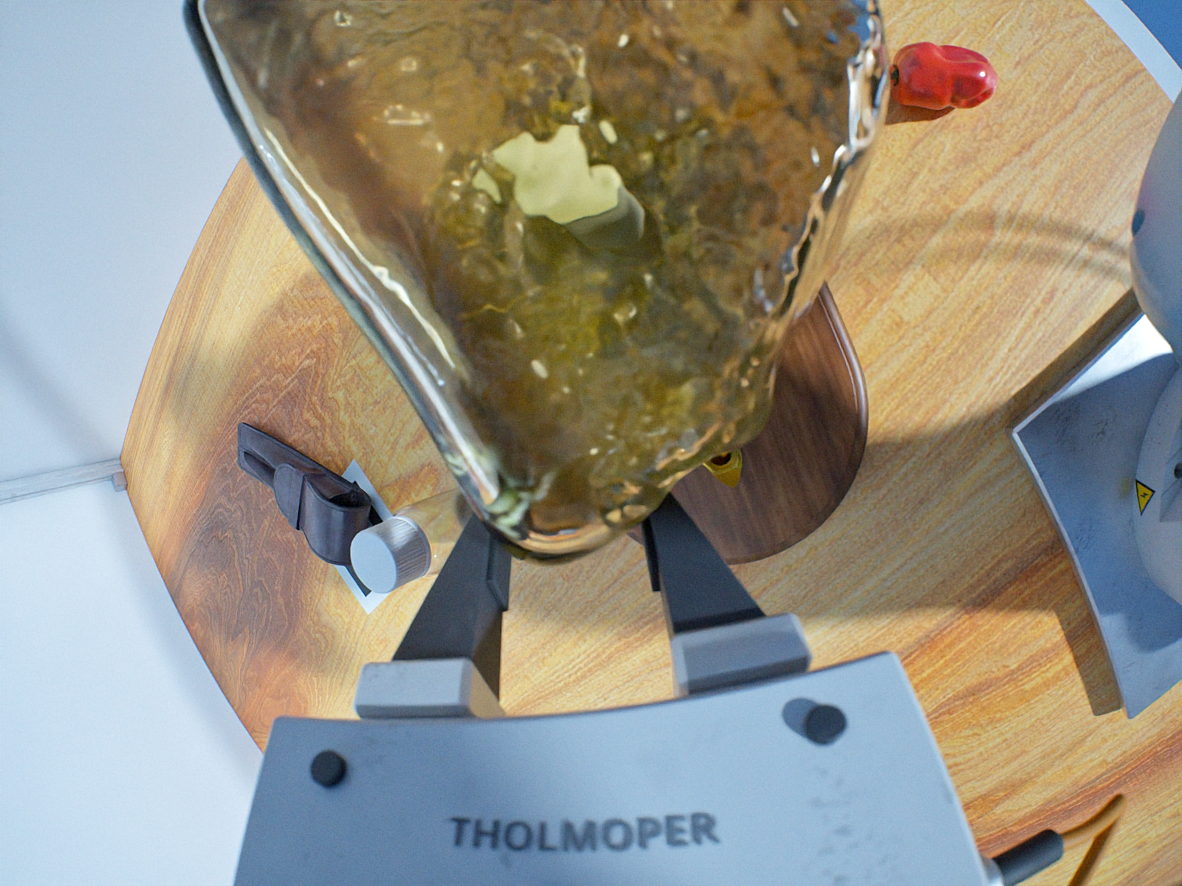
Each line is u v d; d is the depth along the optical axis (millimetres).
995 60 152
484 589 109
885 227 190
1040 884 178
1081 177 147
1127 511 150
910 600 207
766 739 60
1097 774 166
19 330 266
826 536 219
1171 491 125
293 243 317
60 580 376
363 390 306
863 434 183
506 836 54
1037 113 150
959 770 202
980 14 148
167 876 283
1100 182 143
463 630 97
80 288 299
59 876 192
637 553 254
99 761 306
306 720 70
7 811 189
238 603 414
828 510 191
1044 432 165
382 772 62
